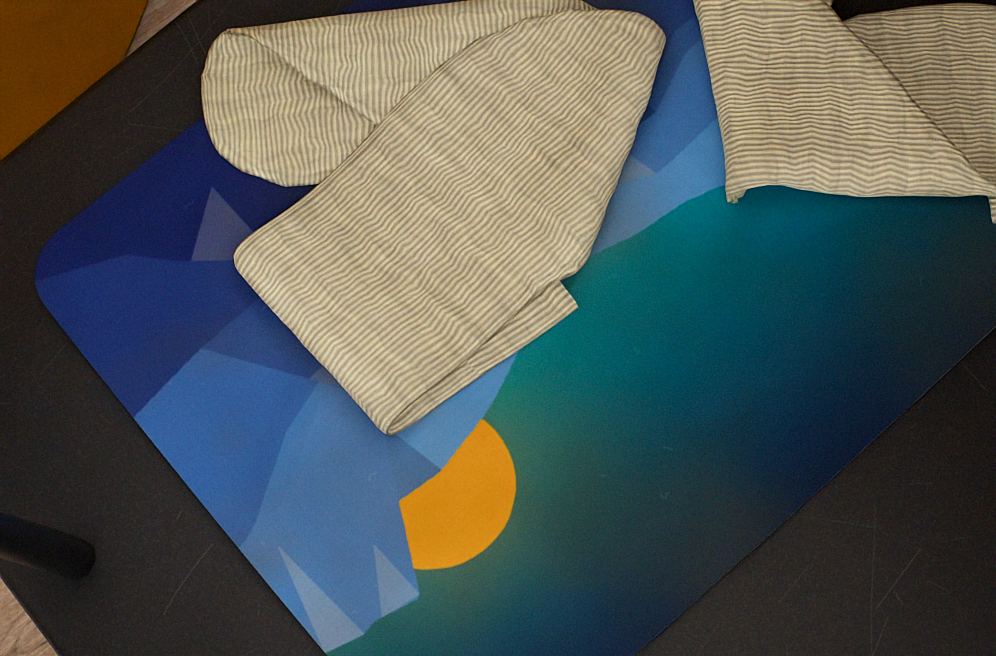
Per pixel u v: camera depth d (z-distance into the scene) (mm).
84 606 549
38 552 515
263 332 576
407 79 597
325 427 563
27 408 573
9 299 588
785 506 548
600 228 584
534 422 561
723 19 596
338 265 574
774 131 574
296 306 565
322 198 586
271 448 562
